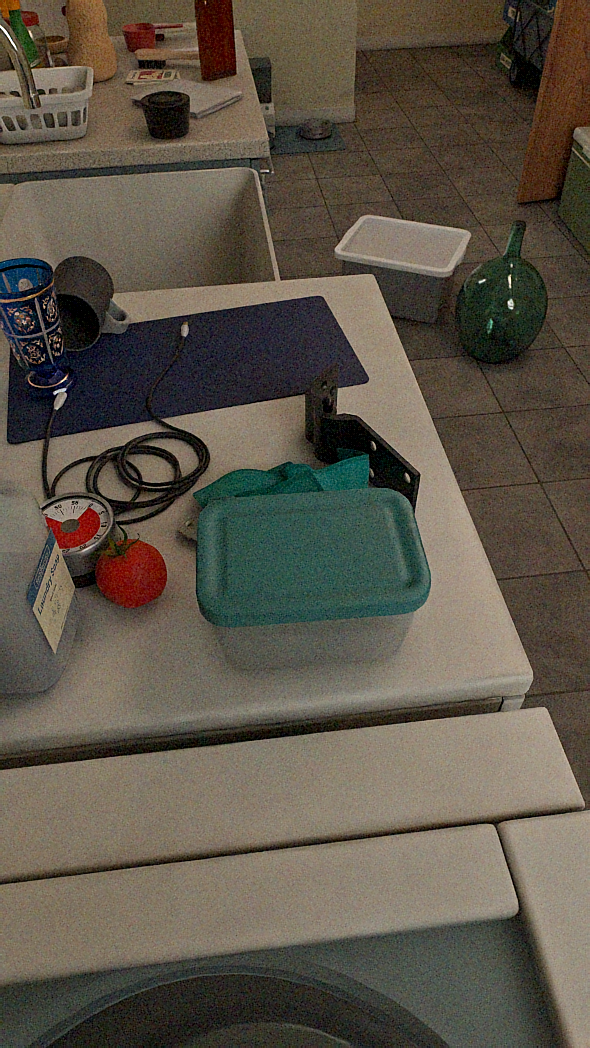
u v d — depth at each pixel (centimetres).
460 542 66.9
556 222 317.2
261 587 51.8
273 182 355.0
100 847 48.5
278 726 58.0
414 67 485.6
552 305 268.8
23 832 49.3
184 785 51.4
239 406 81.9
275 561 53.4
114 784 51.5
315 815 49.7
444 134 396.0
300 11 371.8
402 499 57.5
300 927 43.8
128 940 43.5
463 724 54.2
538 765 51.8
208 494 68.4
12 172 141.0
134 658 58.9
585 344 250.3
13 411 81.8
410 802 50.2
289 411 81.1
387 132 400.2
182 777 51.8
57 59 169.3
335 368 77.0
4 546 45.9
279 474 72.7
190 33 200.2
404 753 52.7
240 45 190.3
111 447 77.4
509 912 44.4
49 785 51.6
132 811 50.2
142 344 90.9
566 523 191.7
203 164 144.3
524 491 200.4
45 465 75.1
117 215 146.2
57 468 75.3
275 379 85.0
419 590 51.1
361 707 57.1
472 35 517.3
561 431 218.1
